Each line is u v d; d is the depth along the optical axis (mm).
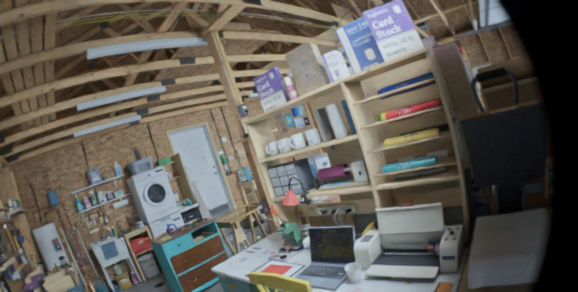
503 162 695
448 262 904
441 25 4238
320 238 1527
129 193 4683
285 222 2070
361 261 1284
